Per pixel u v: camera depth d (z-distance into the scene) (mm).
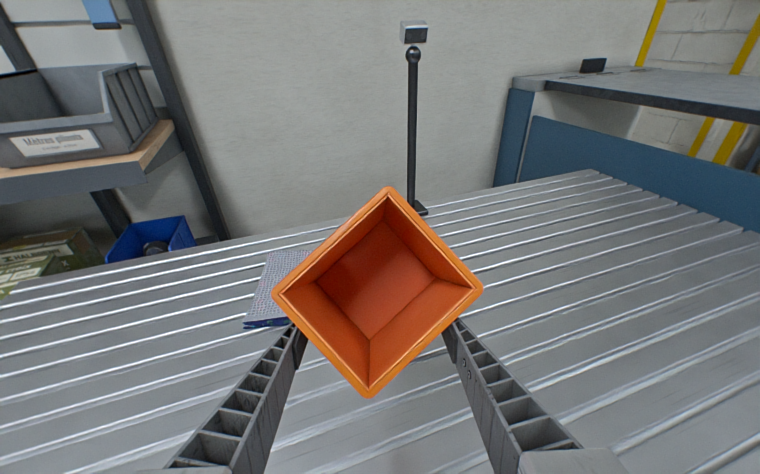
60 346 434
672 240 590
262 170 1123
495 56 1200
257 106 1015
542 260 554
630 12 1299
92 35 782
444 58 1138
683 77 1098
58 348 431
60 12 745
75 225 1012
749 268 519
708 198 775
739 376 363
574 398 349
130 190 1015
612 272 535
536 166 1260
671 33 2557
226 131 1022
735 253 566
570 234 619
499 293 489
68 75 777
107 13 710
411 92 574
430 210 721
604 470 83
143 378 388
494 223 665
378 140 1212
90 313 485
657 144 2822
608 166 989
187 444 98
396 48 1067
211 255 603
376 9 990
